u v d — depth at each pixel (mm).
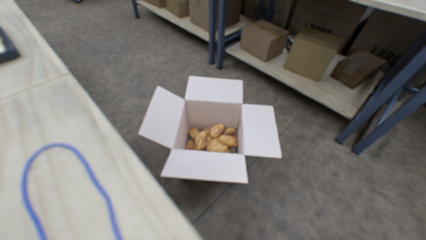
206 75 1619
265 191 989
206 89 999
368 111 965
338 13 1439
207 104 987
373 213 930
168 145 777
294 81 1291
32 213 212
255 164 1087
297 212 925
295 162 1101
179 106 926
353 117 1127
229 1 1648
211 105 990
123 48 1873
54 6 2521
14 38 469
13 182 238
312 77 1292
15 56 406
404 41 1261
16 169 249
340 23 1463
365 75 1173
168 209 221
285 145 1176
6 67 392
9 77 371
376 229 885
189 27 1788
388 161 1118
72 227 207
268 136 831
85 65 1676
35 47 444
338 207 945
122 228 208
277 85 1552
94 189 234
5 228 205
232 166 699
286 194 981
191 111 1040
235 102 962
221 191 984
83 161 254
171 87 1508
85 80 1542
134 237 203
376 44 1375
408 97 1490
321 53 1164
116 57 1768
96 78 1561
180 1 1839
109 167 254
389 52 1346
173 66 1694
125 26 2185
